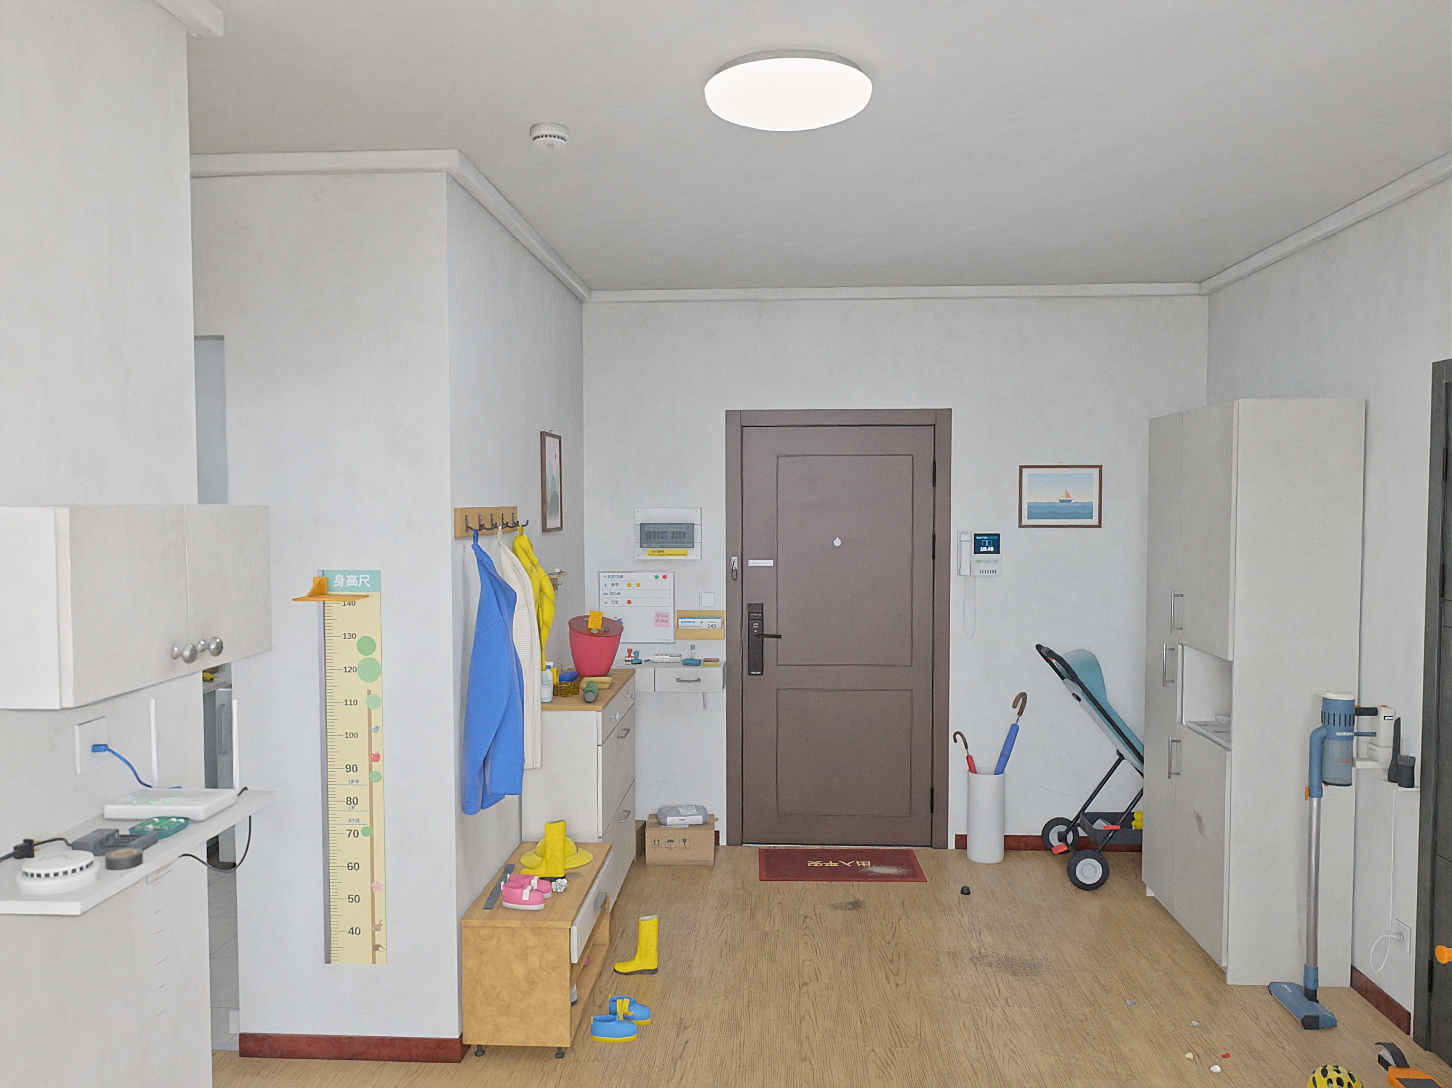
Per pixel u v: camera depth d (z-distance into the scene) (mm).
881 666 5452
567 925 3367
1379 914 3747
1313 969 3689
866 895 4830
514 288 4096
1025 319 5332
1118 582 5367
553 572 4760
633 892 4872
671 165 3392
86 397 1950
